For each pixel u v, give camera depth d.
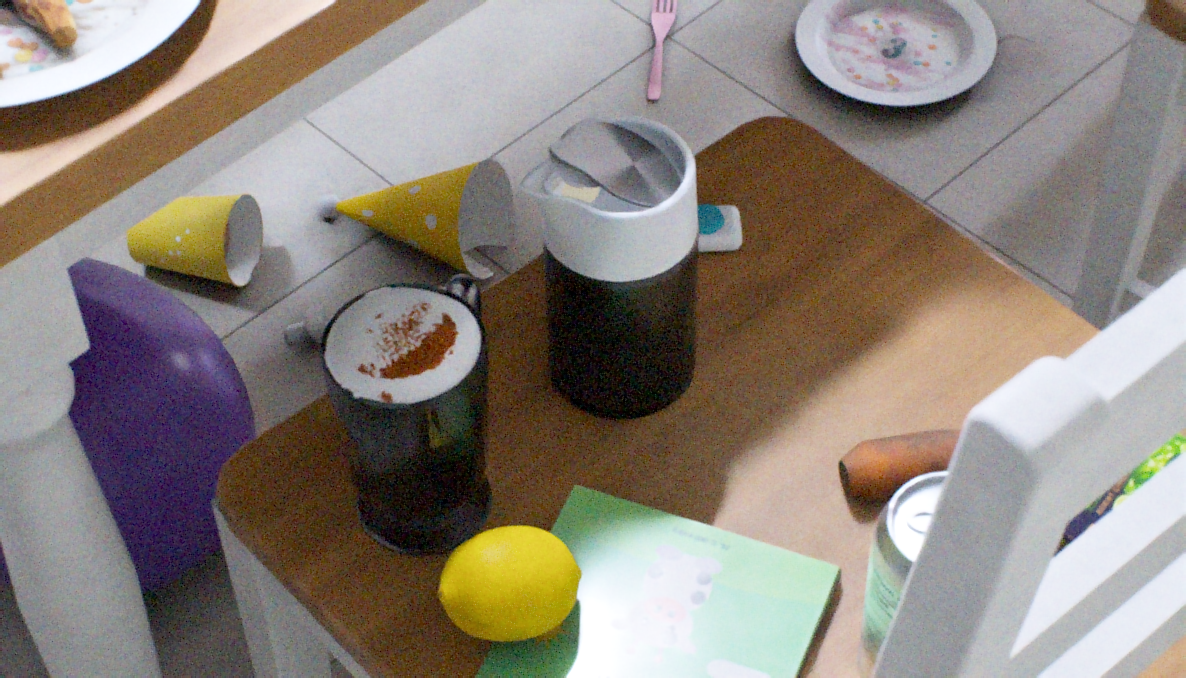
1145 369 0.567
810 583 1.064
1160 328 0.576
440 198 1.794
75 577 1.094
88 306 1.510
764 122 1.290
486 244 1.865
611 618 1.055
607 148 1.060
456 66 2.011
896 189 1.251
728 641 1.044
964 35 2.006
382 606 1.078
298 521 1.114
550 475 1.127
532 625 1.019
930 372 1.163
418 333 1.016
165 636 1.619
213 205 1.807
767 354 1.175
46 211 0.867
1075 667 0.808
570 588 1.027
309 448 1.144
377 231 1.879
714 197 1.252
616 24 2.041
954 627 0.613
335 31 0.930
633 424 1.147
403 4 0.951
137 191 0.995
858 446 1.102
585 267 1.064
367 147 1.947
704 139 1.938
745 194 1.253
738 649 1.041
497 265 1.849
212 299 1.835
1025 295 1.195
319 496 1.123
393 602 1.080
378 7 0.941
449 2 1.079
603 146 1.060
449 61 2.016
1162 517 0.715
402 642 1.064
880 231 1.230
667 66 2.001
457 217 1.777
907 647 0.641
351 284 1.840
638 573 1.071
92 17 0.915
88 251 0.994
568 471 1.128
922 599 0.619
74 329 0.983
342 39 0.936
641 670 1.035
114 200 0.988
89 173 0.872
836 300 1.198
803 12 2.020
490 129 1.956
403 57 2.022
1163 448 1.081
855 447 1.104
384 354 1.009
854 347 1.176
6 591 1.650
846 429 1.140
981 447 0.554
